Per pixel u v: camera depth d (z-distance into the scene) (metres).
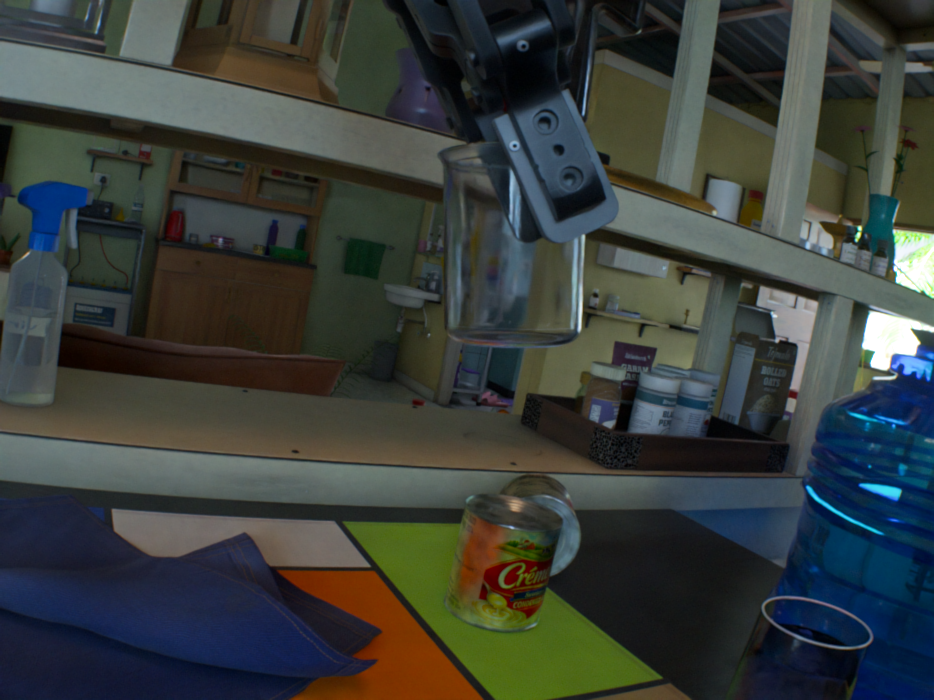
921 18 1.405
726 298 1.364
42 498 0.612
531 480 0.749
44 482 0.652
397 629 0.549
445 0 0.198
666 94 4.643
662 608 0.677
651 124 4.629
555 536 0.584
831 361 1.147
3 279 4.611
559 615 0.626
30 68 0.578
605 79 4.412
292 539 0.676
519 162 0.197
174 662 0.429
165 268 5.114
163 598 0.444
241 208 5.672
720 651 0.599
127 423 0.746
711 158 4.911
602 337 4.751
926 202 4.964
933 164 4.915
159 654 0.433
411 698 0.457
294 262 5.529
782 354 1.391
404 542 0.728
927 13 1.371
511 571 0.569
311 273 5.616
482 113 0.250
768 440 1.185
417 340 6.173
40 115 0.805
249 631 0.434
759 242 1.016
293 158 0.963
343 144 0.728
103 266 5.283
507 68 0.174
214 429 0.800
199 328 5.314
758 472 1.131
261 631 0.434
